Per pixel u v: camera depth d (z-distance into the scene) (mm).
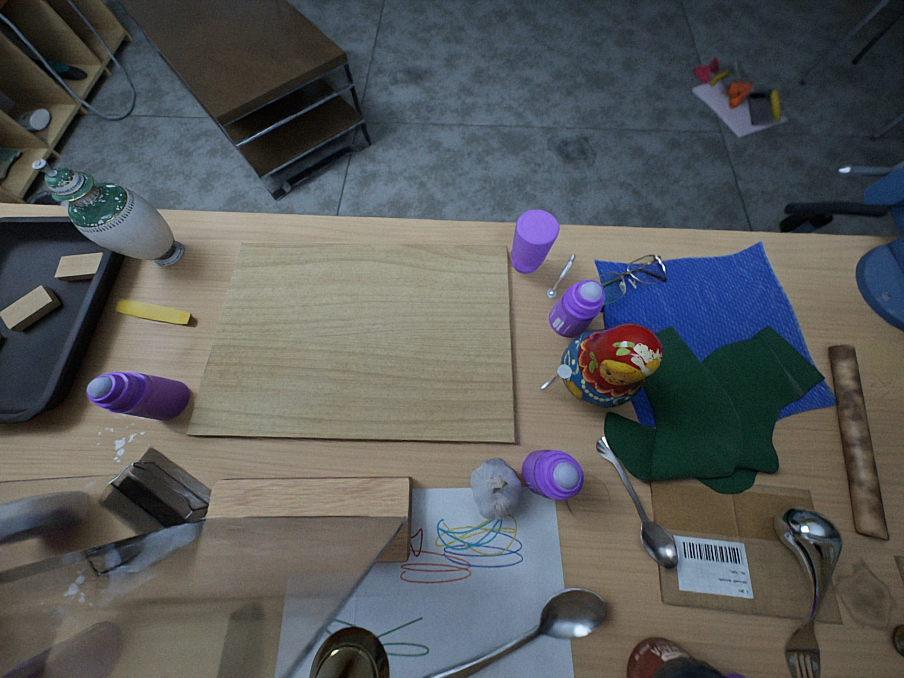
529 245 387
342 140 1802
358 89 1942
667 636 330
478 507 351
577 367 352
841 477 378
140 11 1486
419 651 328
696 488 372
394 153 1764
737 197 1633
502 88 1928
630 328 302
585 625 326
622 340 298
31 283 479
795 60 1978
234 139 1592
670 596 338
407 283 458
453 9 2200
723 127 1797
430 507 372
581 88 1919
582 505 371
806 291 459
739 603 335
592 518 367
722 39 2055
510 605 340
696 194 1643
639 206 1622
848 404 388
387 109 1881
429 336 431
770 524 358
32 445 402
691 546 352
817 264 473
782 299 454
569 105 1872
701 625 333
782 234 492
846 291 458
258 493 353
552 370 425
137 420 410
